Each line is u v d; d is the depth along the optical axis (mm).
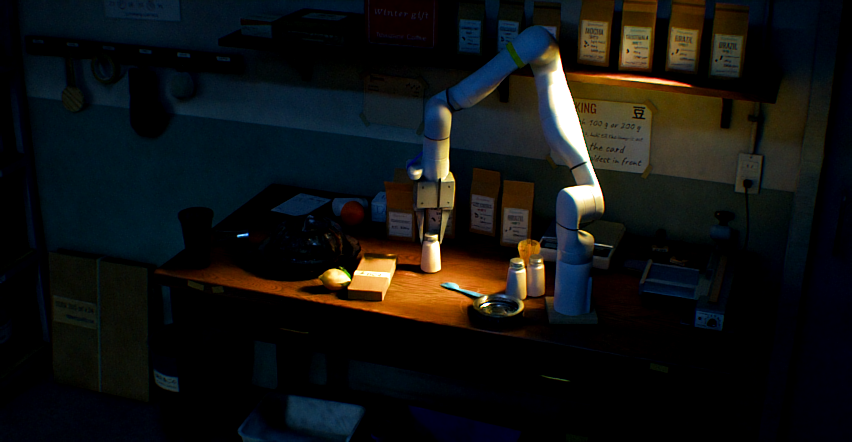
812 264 3286
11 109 3990
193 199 3924
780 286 3313
